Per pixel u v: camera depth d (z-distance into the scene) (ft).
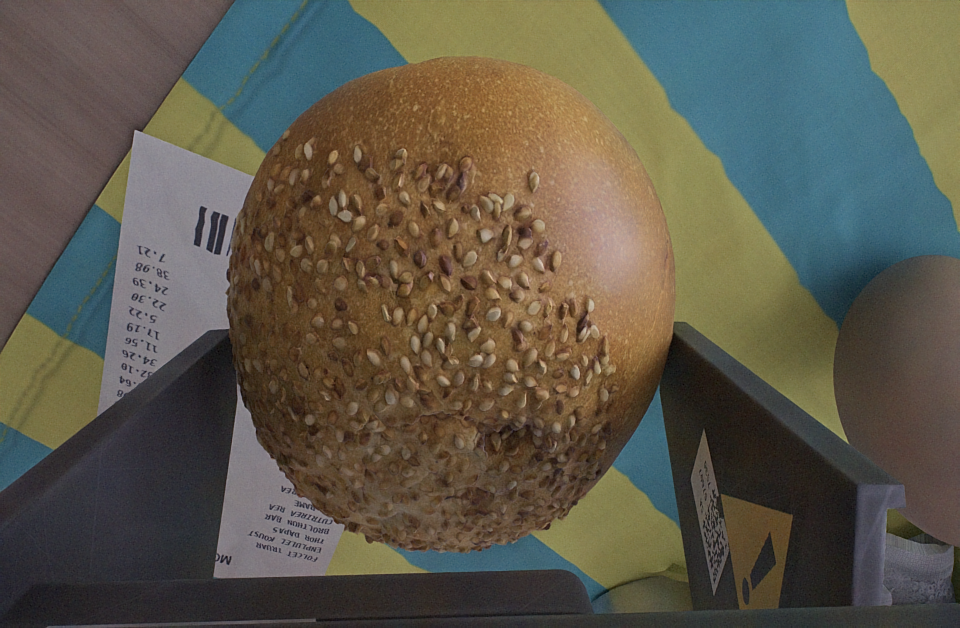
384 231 0.364
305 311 0.382
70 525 0.271
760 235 0.642
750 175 0.609
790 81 0.567
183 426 0.386
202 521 0.414
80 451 0.288
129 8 0.514
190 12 0.518
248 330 0.411
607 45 0.544
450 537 0.444
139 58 0.533
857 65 0.563
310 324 0.381
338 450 0.405
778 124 0.586
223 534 0.812
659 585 0.888
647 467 0.795
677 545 0.859
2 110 0.548
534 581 0.244
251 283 0.400
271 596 0.238
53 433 0.721
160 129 0.560
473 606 0.231
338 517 0.444
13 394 0.692
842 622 0.196
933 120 0.591
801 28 0.545
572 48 0.544
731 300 0.678
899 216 0.639
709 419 0.398
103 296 0.638
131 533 0.322
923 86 0.575
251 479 0.768
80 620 0.226
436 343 0.371
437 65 0.383
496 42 0.538
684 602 0.878
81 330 0.656
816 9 0.538
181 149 0.567
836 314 0.694
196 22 0.522
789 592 0.303
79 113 0.553
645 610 0.874
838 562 0.266
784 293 0.677
